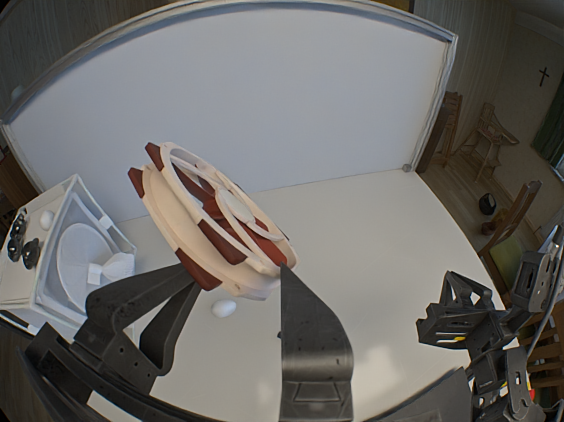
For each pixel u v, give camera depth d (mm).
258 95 465
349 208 661
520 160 1553
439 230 595
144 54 298
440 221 620
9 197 393
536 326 381
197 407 290
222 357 379
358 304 462
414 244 565
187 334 407
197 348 387
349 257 548
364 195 699
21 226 206
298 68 433
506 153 1775
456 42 363
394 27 364
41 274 166
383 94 529
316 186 727
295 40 376
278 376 356
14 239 168
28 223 240
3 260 149
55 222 224
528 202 759
